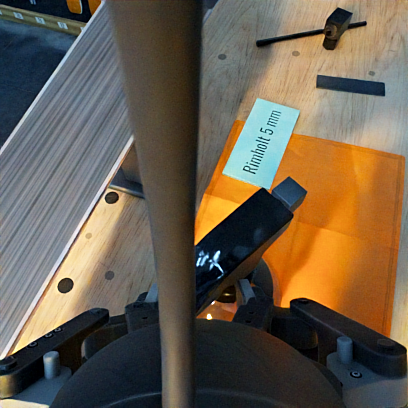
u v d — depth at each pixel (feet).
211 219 1.439
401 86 1.757
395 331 1.233
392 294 1.286
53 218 0.838
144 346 0.227
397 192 1.478
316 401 0.192
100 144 0.936
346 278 1.317
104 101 1.005
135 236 1.417
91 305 1.296
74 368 0.446
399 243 1.380
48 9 6.638
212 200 1.457
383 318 1.249
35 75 6.007
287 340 0.517
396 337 1.223
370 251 1.363
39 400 0.352
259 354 0.219
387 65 1.825
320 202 1.464
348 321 0.449
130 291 1.316
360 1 2.069
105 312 0.522
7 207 0.854
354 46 1.896
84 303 1.299
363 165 1.543
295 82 1.784
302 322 0.508
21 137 0.952
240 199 1.457
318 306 0.506
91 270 1.356
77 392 0.204
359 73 1.804
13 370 0.365
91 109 0.993
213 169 1.556
